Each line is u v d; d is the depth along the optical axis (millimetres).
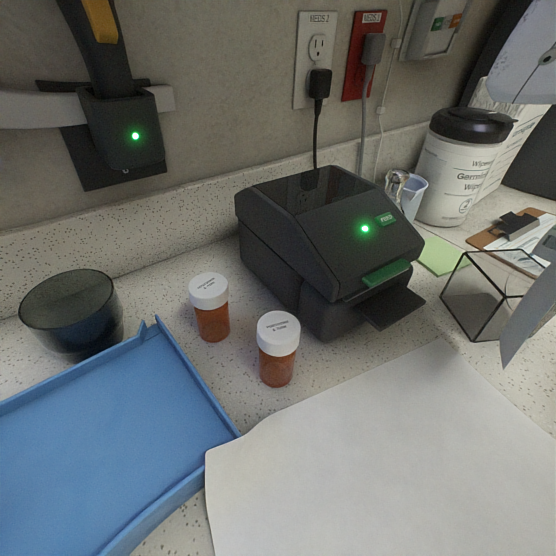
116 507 218
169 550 218
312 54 427
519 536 237
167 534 224
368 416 292
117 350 304
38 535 213
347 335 363
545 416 300
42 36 280
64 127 308
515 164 661
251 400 300
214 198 449
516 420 293
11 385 304
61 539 211
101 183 357
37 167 317
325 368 329
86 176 344
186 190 415
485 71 648
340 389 312
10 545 213
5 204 319
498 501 248
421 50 519
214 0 333
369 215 337
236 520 228
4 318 363
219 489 233
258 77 408
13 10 270
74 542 209
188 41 337
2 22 270
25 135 300
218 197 452
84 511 218
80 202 360
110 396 278
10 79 281
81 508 219
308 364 332
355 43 465
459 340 363
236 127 428
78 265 382
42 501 223
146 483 228
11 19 271
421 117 682
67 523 215
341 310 311
